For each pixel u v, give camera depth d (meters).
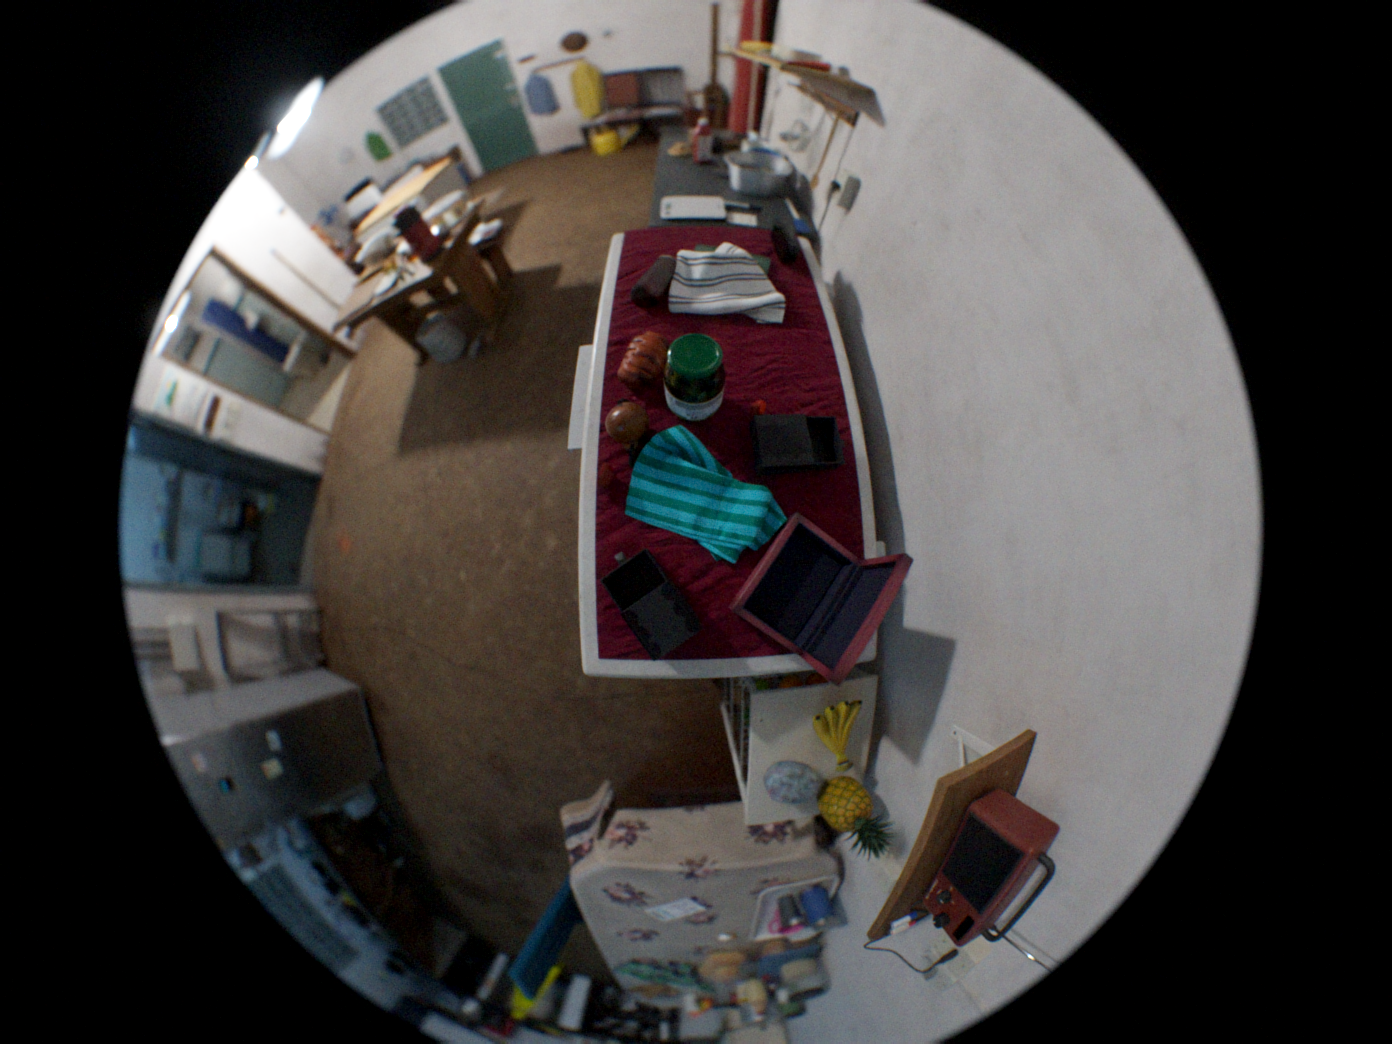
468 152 1.601
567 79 0.984
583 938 1.099
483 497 1.527
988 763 0.211
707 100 0.658
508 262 1.616
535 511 1.519
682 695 1.418
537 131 1.681
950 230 0.291
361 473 1.553
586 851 0.676
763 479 0.594
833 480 0.595
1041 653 0.247
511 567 1.486
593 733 1.389
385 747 1.315
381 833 1.067
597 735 1.388
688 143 0.885
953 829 0.198
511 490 1.531
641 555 0.570
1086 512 0.192
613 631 0.562
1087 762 0.105
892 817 0.479
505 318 1.672
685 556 0.578
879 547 0.605
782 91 0.516
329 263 0.922
